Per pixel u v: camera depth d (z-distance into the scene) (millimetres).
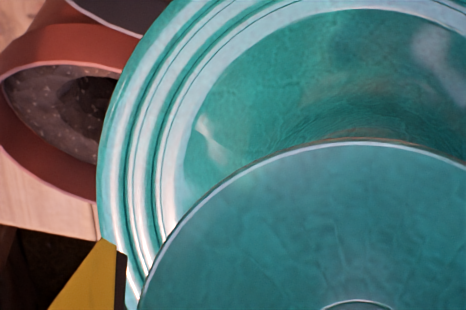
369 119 230
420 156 145
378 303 148
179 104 260
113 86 640
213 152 254
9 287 2676
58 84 599
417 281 147
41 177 639
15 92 610
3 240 2223
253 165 147
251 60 255
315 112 239
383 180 146
